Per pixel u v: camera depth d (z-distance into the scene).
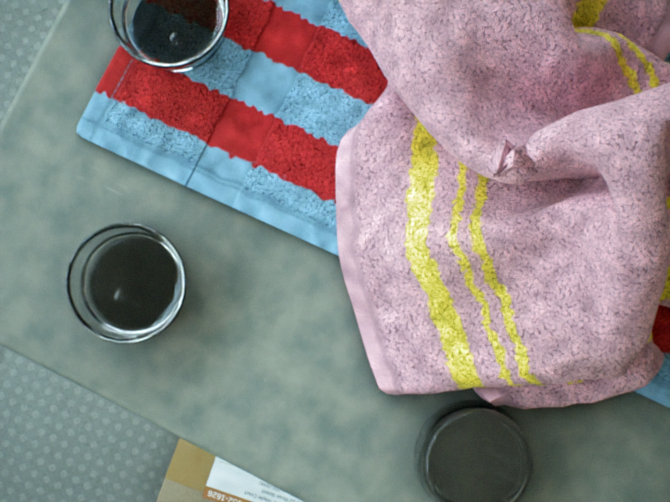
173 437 1.534
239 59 0.583
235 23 0.584
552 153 0.511
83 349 0.582
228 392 0.581
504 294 0.550
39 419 1.534
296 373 0.582
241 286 0.583
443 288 0.556
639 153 0.487
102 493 1.532
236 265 0.584
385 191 0.566
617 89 0.564
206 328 0.582
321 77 0.583
